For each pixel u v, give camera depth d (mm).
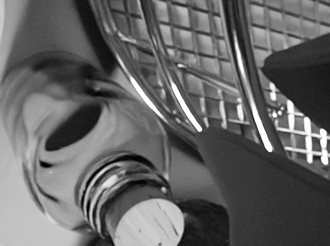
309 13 231
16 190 206
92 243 226
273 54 73
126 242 111
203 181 237
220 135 66
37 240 216
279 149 111
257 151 54
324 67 59
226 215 219
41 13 189
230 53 102
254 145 55
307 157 255
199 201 224
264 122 107
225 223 213
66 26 194
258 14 222
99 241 219
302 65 62
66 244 222
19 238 213
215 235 203
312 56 61
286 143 248
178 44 212
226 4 97
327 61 57
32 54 193
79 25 196
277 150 111
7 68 191
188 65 142
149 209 111
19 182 206
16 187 206
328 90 63
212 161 61
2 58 189
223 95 227
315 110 72
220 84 126
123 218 109
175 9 207
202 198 240
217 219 214
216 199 243
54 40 194
